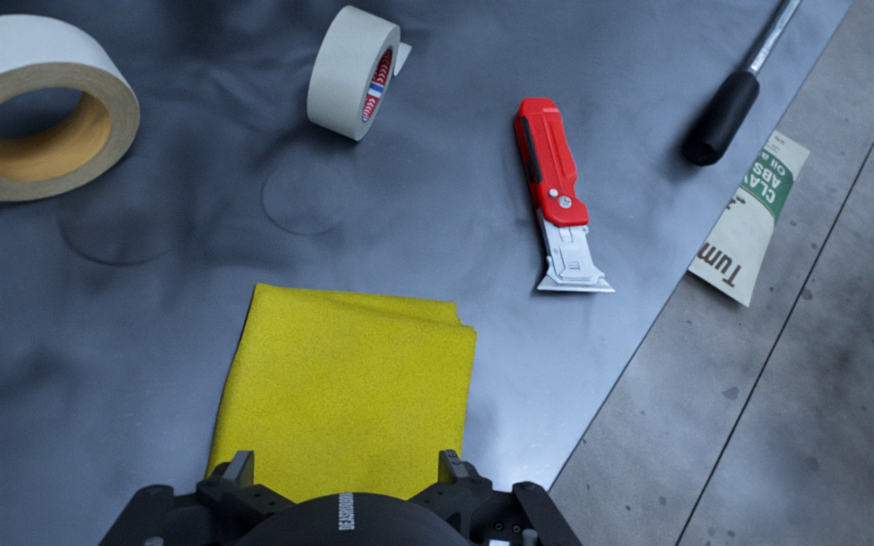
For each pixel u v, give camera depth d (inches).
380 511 5.45
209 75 18.80
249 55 19.40
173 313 15.61
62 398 14.32
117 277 15.72
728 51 23.82
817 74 79.46
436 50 20.98
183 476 14.12
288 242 17.01
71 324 15.03
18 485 13.44
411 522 5.40
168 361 15.10
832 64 80.88
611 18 23.33
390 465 14.67
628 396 55.78
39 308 15.05
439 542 5.27
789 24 25.23
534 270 18.12
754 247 62.40
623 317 18.04
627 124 21.23
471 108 20.21
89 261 15.75
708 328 60.38
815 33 25.31
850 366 61.70
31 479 13.53
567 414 16.48
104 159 16.30
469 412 16.00
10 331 14.71
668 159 20.92
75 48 13.69
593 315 17.87
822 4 26.23
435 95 20.15
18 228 15.76
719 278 61.19
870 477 57.03
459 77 20.67
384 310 16.36
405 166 18.78
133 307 15.48
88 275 15.60
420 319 16.31
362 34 16.10
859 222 70.07
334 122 17.07
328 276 16.82
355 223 17.65
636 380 56.59
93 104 15.72
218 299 15.98
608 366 17.29
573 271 17.66
